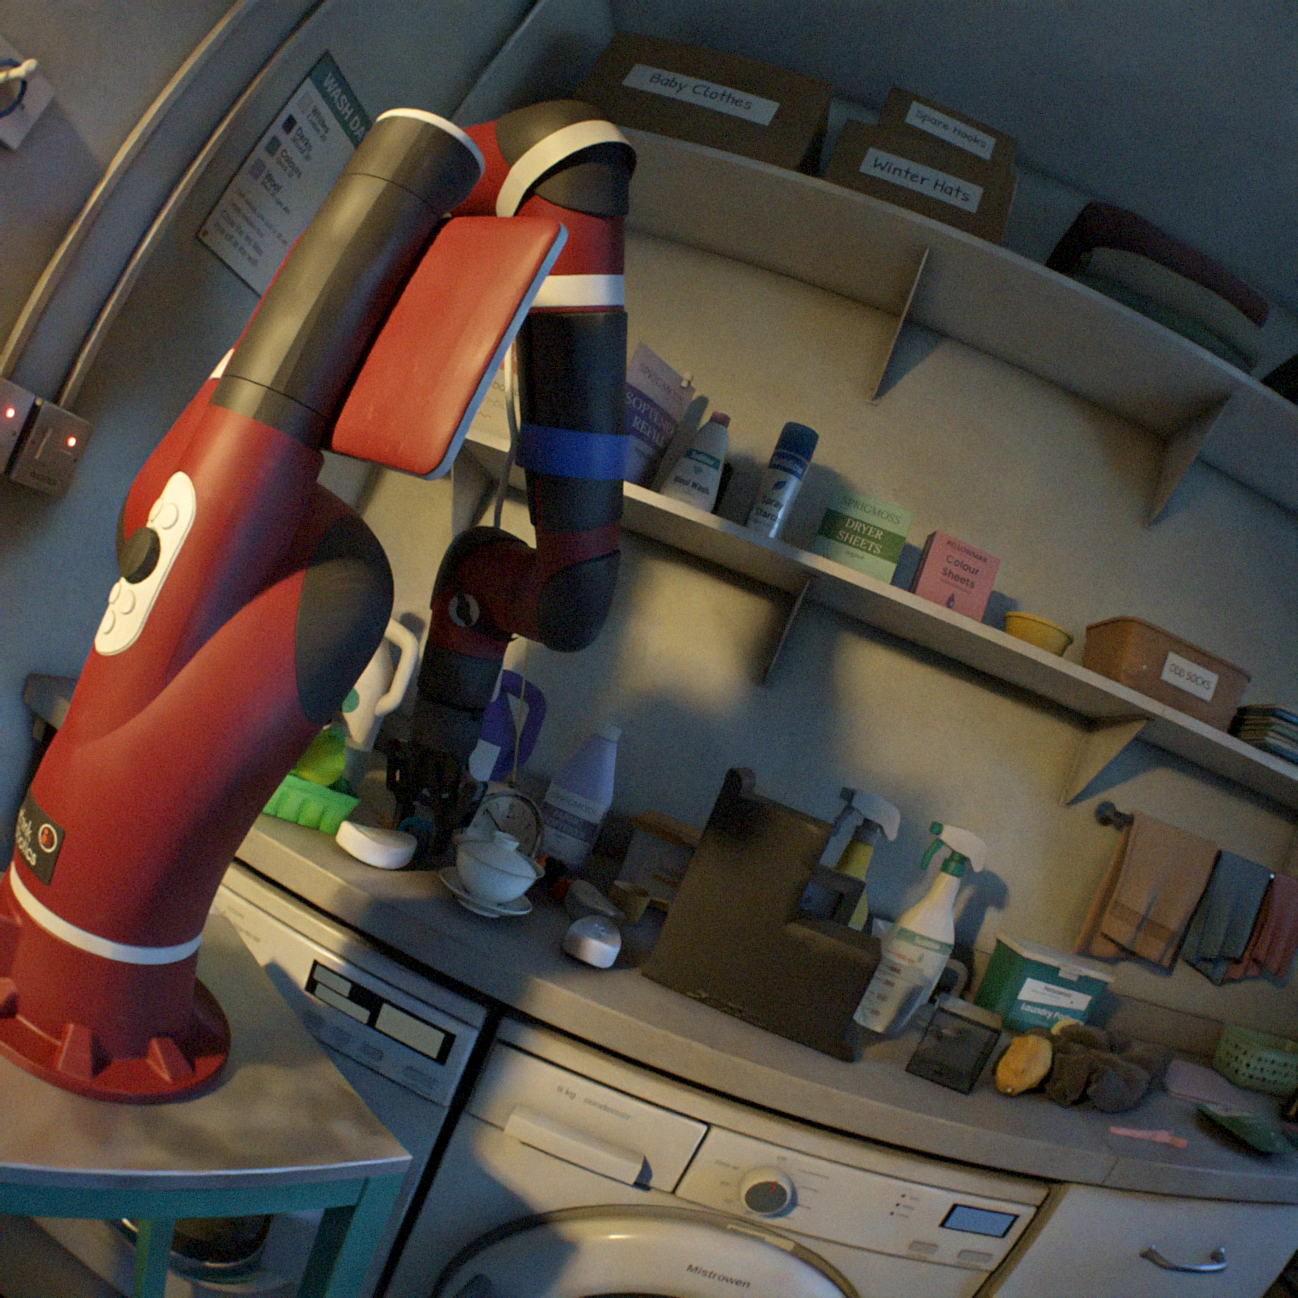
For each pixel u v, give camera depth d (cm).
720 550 122.0
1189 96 96.1
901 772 127.3
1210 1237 56.8
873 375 135.4
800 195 112.7
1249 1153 62.9
